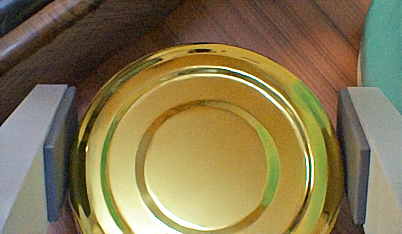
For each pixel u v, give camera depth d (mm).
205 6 262
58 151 179
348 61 259
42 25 215
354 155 180
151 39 258
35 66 222
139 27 249
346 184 190
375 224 168
